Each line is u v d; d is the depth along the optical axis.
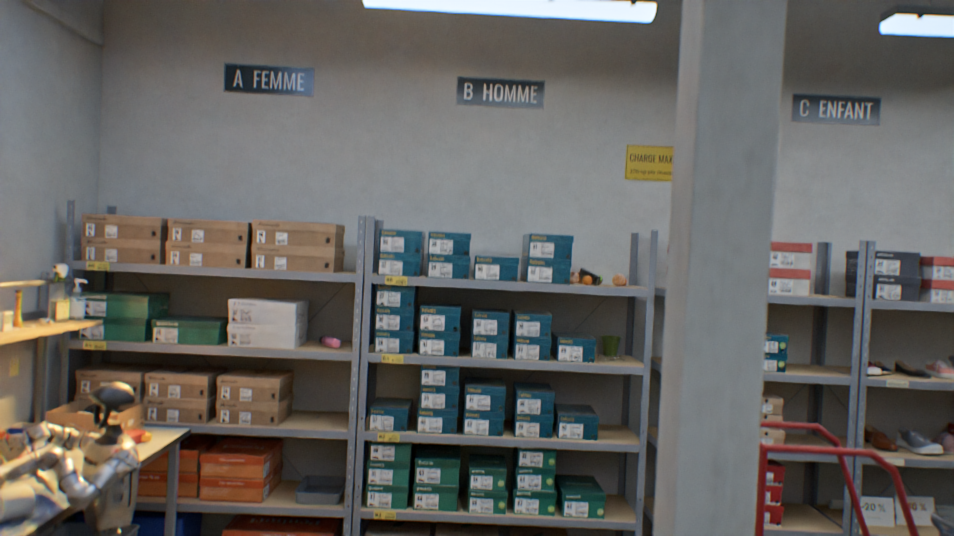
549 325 4.216
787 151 4.660
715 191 1.379
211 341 4.178
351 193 4.623
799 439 4.538
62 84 4.150
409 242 4.187
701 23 1.376
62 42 4.133
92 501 2.772
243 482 4.195
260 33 4.590
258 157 4.608
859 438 4.210
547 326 4.215
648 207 4.654
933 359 4.706
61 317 3.782
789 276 4.204
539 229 4.647
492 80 4.616
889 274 4.237
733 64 1.374
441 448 4.468
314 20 4.594
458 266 4.191
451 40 4.610
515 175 4.636
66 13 4.081
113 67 4.581
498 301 4.653
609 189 4.648
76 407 4.019
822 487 4.714
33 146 3.903
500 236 4.644
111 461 2.671
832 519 4.444
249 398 4.183
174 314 4.623
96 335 4.175
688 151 1.412
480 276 4.189
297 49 4.596
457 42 4.611
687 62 1.449
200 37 4.585
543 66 4.623
